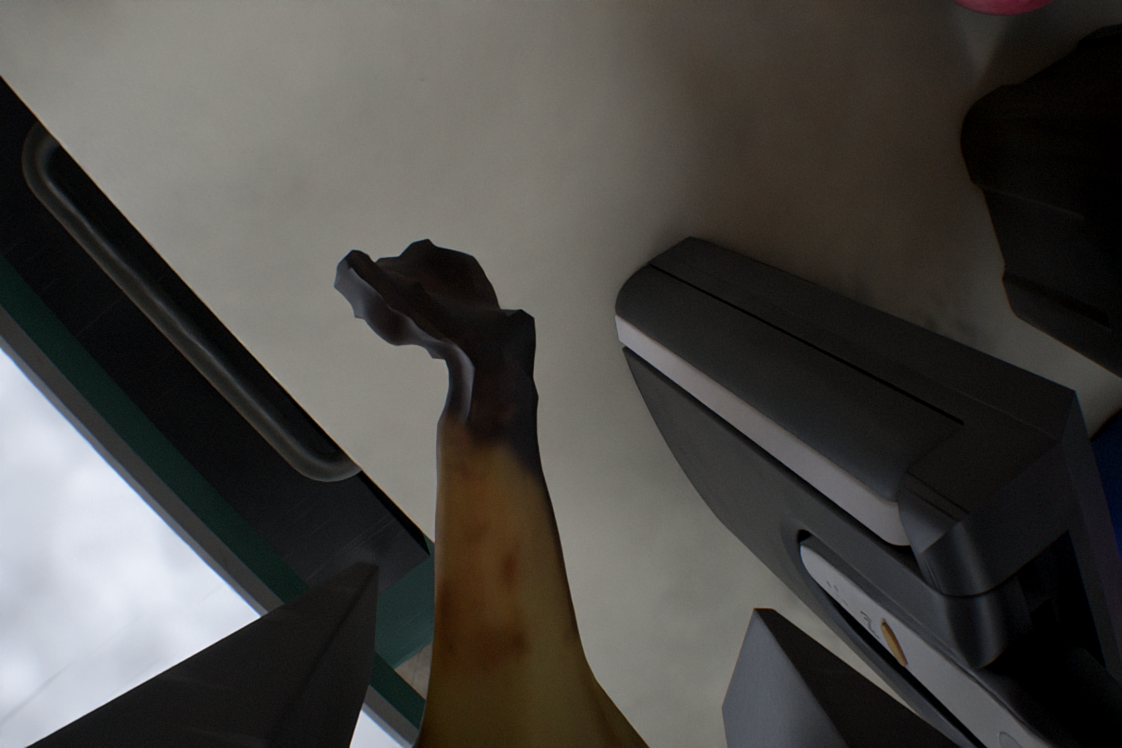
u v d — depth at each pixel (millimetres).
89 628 211
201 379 833
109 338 799
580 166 210
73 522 203
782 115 220
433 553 1059
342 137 193
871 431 128
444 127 199
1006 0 197
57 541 204
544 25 198
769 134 220
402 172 199
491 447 55
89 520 204
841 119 224
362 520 915
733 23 210
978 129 226
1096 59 219
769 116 219
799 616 265
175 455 246
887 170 232
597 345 223
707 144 217
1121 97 181
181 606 216
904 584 123
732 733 70
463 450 56
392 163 198
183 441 843
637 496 238
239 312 198
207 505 242
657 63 208
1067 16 235
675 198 218
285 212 195
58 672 212
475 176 204
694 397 185
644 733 261
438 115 198
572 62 202
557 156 208
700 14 207
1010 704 113
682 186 218
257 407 310
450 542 56
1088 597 115
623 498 237
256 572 241
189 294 809
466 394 57
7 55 169
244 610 221
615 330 223
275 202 193
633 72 207
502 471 55
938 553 109
